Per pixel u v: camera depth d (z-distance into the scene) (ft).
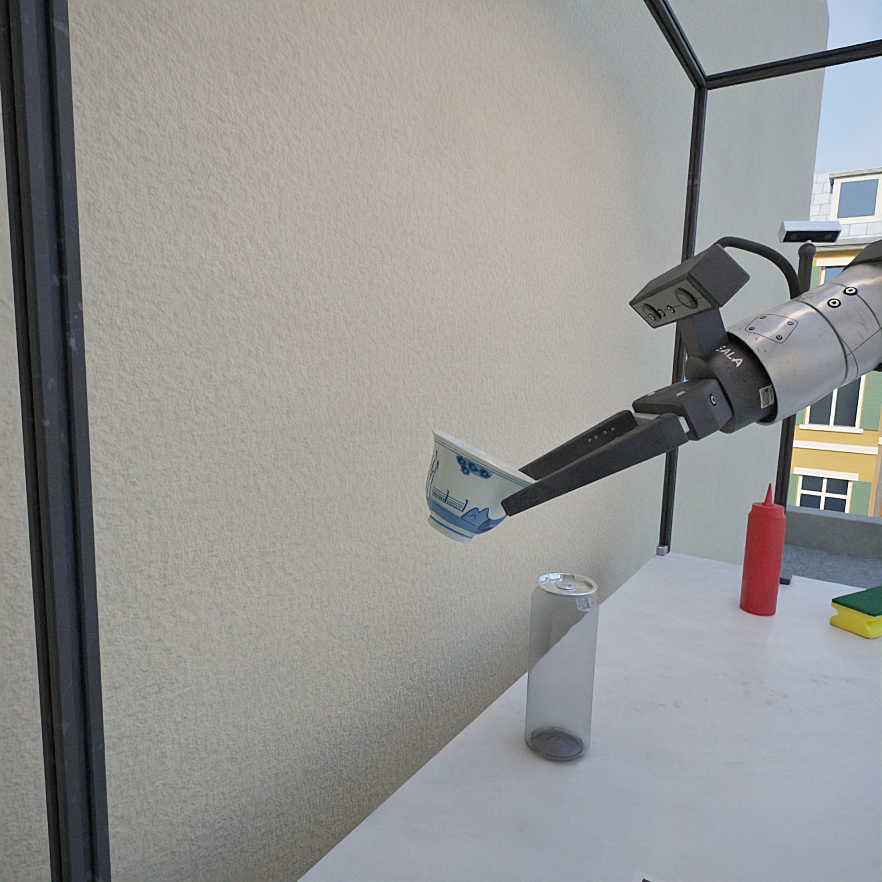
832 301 1.343
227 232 1.597
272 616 1.856
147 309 1.443
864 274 1.360
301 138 1.763
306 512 1.927
